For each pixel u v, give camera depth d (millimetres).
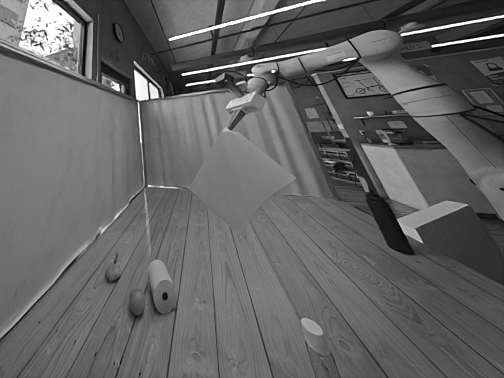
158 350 365
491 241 1340
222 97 1429
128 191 1159
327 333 374
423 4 3639
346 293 457
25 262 486
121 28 2748
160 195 1220
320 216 825
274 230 742
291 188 1097
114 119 1183
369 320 393
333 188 1002
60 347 381
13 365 356
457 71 2853
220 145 596
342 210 865
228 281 515
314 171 1072
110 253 668
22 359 365
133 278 547
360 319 396
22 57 613
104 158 966
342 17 4315
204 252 640
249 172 550
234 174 567
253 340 371
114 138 1131
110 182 963
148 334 394
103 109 1064
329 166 3698
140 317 432
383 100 3091
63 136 713
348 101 3273
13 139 529
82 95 898
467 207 1419
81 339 393
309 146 1124
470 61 2829
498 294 430
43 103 651
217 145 596
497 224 1966
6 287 438
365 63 567
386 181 2720
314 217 820
